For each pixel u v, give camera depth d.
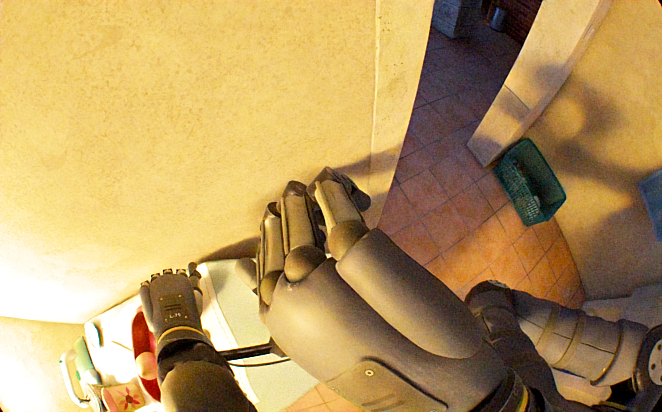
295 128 0.261
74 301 0.284
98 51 0.072
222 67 0.150
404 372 0.053
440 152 1.386
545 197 1.088
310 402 0.930
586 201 0.750
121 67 0.095
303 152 0.311
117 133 0.135
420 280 0.060
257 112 0.213
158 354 0.125
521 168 1.134
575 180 0.809
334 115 0.272
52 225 0.132
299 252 0.076
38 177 0.087
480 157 1.287
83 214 0.165
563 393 0.382
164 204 0.249
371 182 0.523
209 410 0.087
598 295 0.659
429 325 0.055
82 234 0.183
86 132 0.109
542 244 1.041
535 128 1.009
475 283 1.061
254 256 0.607
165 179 0.217
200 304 0.231
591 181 0.676
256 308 0.361
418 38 0.199
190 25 0.104
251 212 0.387
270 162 0.295
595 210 0.682
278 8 0.126
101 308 0.402
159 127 0.161
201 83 0.152
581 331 0.113
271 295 0.082
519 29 1.706
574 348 0.109
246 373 0.314
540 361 0.075
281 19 0.136
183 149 0.200
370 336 0.059
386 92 0.268
